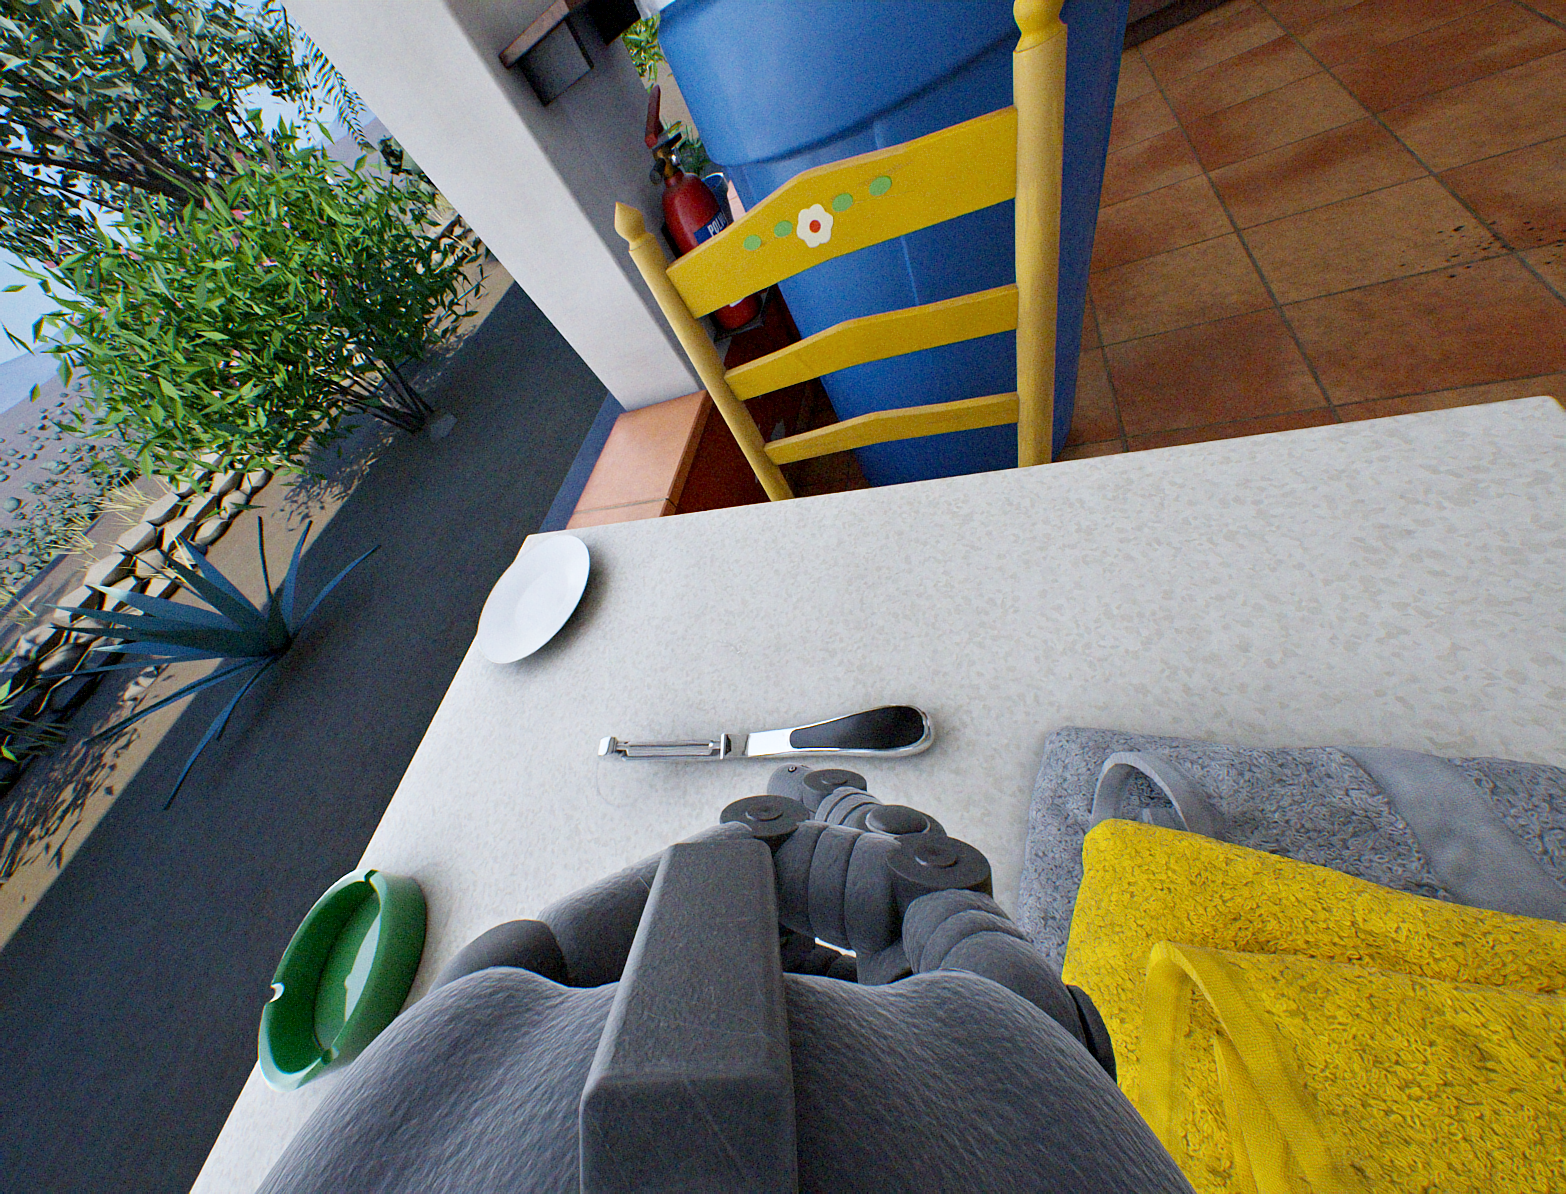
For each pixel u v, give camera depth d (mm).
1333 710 182
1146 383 1099
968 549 284
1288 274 1080
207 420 2683
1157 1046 134
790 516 364
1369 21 1372
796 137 555
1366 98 1236
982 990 63
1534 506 187
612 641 381
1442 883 131
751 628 326
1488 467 199
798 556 340
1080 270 764
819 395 1621
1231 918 134
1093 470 275
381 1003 283
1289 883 132
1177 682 208
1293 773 147
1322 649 193
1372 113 1205
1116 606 234
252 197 2326
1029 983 67
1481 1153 95
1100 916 155
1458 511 196
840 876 98
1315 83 1342
